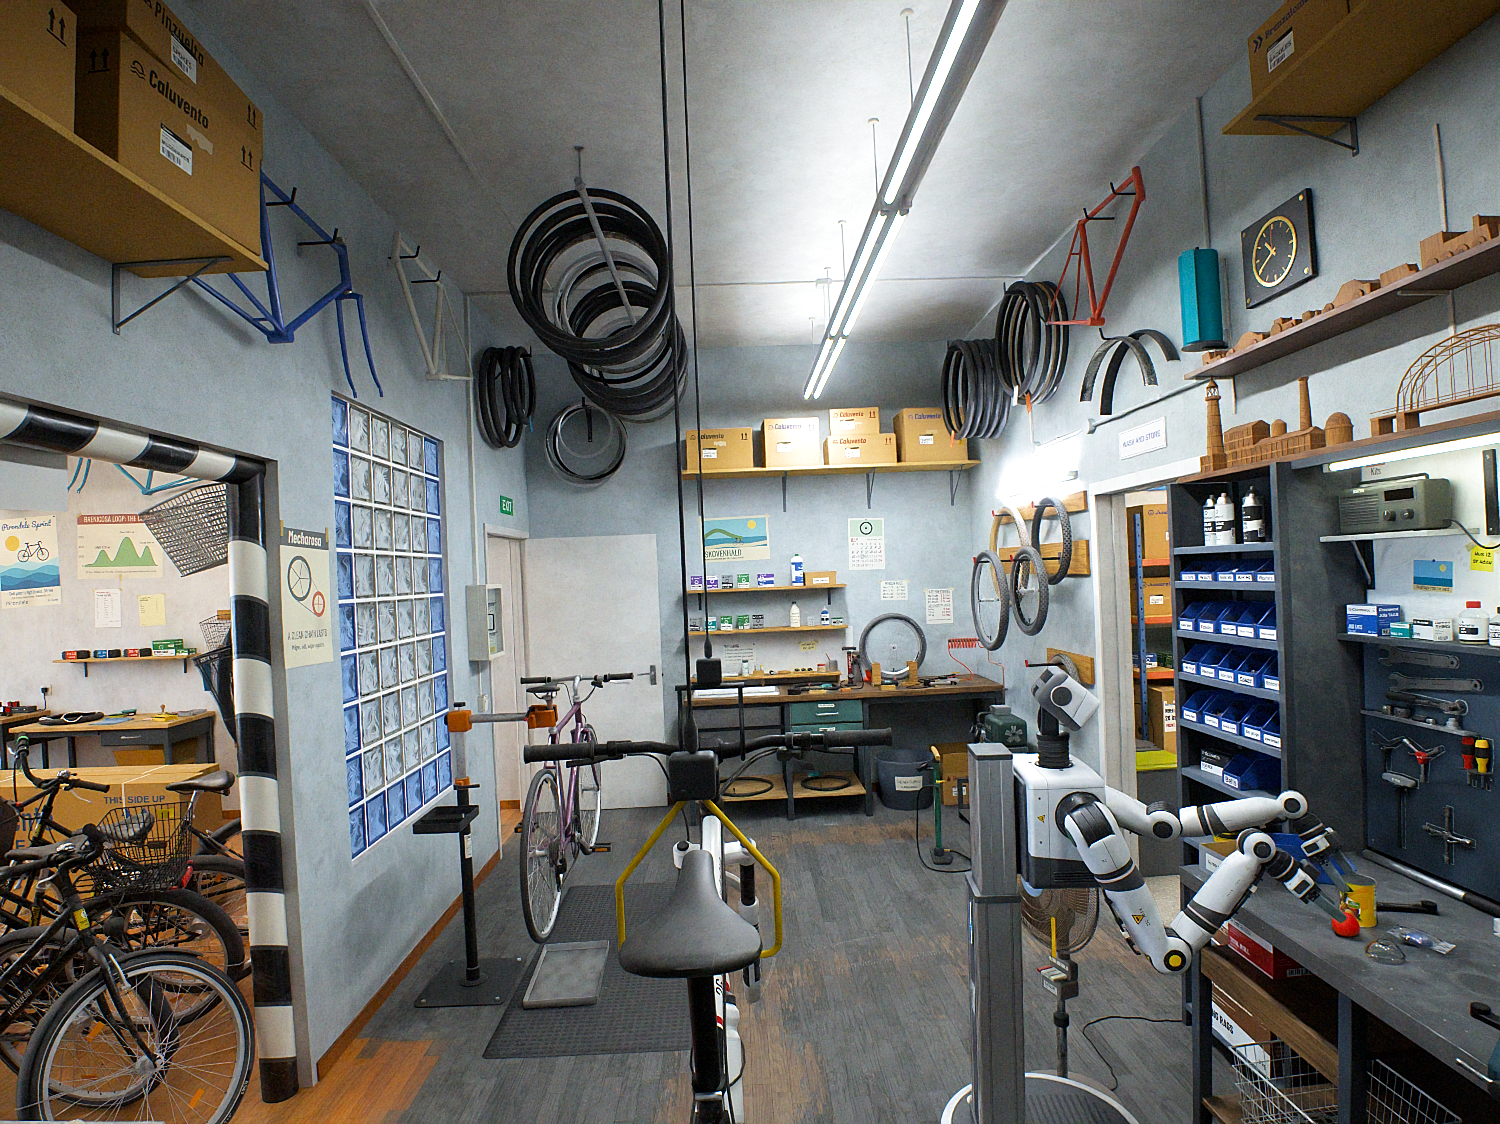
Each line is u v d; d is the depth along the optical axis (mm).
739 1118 1185
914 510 6302
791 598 6269
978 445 6035
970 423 5258
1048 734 2009
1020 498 5206
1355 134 2262
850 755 6279
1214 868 2188
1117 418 3846
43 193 1605
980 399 5147
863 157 3422
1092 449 4132
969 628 6312
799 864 4776
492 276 4579
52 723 5600
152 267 2024
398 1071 2825
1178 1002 3056
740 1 2427
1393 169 2141
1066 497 4433
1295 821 1955
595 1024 3101
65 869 2382
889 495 6296
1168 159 3269
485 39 2540
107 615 6098
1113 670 4114
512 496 5774
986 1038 1966
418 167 3321
